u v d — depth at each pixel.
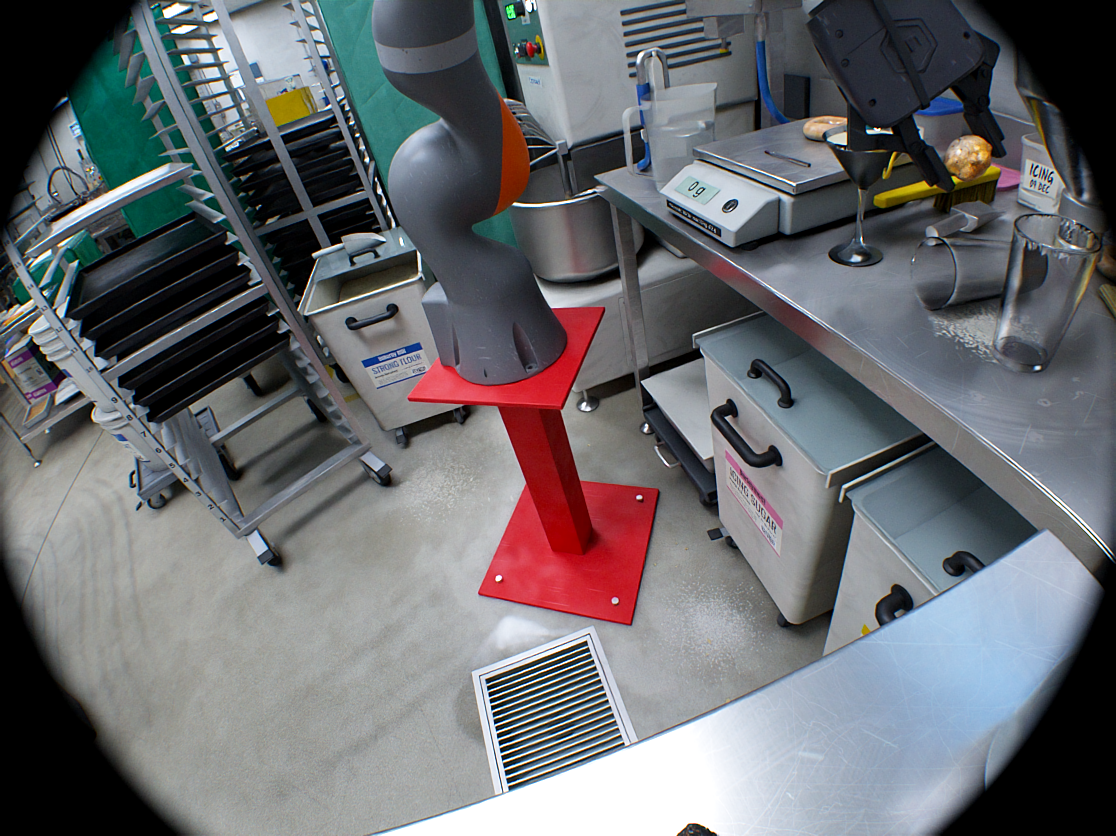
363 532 1.678
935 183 0.361
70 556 1.877
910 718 0.266
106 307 1.324
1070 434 0.401
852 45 0.315
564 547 1.424
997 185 0.789
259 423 2.341
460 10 0.577
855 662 0.299
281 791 1.074
